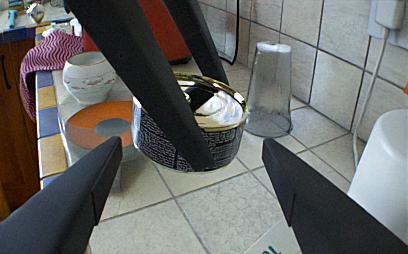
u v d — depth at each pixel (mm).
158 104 149
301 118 558
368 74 460
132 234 334
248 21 721
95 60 632
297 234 118
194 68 754
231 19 784
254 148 476
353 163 445
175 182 409
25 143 1402
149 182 407
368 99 447
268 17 654
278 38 640
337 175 422
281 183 139
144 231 338
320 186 125
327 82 544
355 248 88
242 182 410
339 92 523
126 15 133
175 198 385
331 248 90
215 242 328
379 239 91
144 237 331
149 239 329
